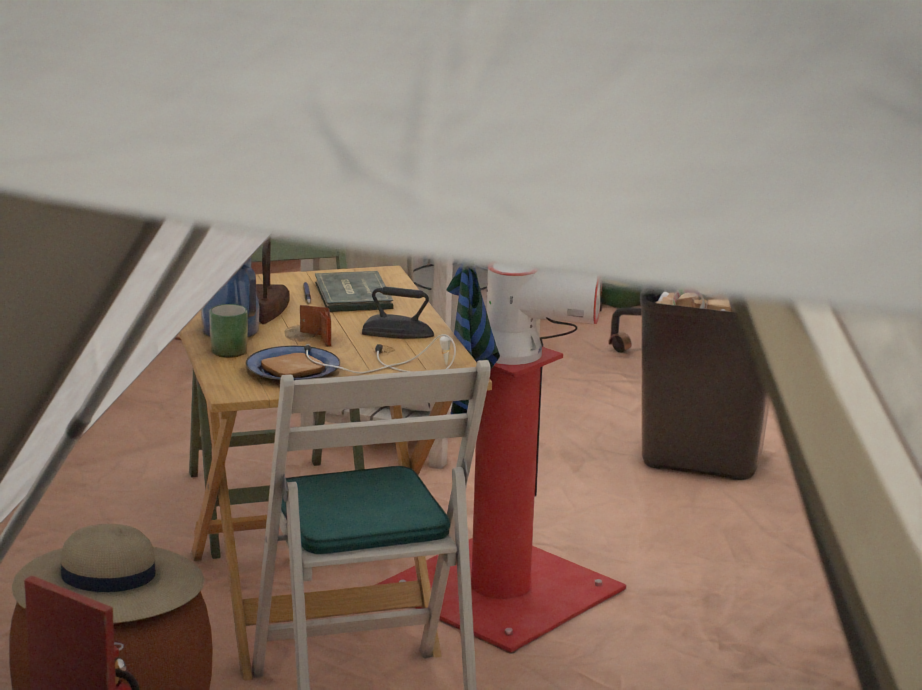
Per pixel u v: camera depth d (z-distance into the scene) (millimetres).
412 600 4420
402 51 1607
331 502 3999
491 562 4587
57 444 3061
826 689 4288
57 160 1447
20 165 1394
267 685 4235
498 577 4596
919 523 2138
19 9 1842
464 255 1091
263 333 4312
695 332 5192
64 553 3897
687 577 4774
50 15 1814
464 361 4184
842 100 1331
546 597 4629
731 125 1352
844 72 1359
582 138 1390
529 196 1294
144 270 2888
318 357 4153
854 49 1375
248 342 4256
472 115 1472
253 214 1228
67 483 5183
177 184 1357
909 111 1283
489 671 4320
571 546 4916
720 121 1362
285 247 4902
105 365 3137
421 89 1538
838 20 1412
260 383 4031
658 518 5087
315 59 1636
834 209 1184
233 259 3338
